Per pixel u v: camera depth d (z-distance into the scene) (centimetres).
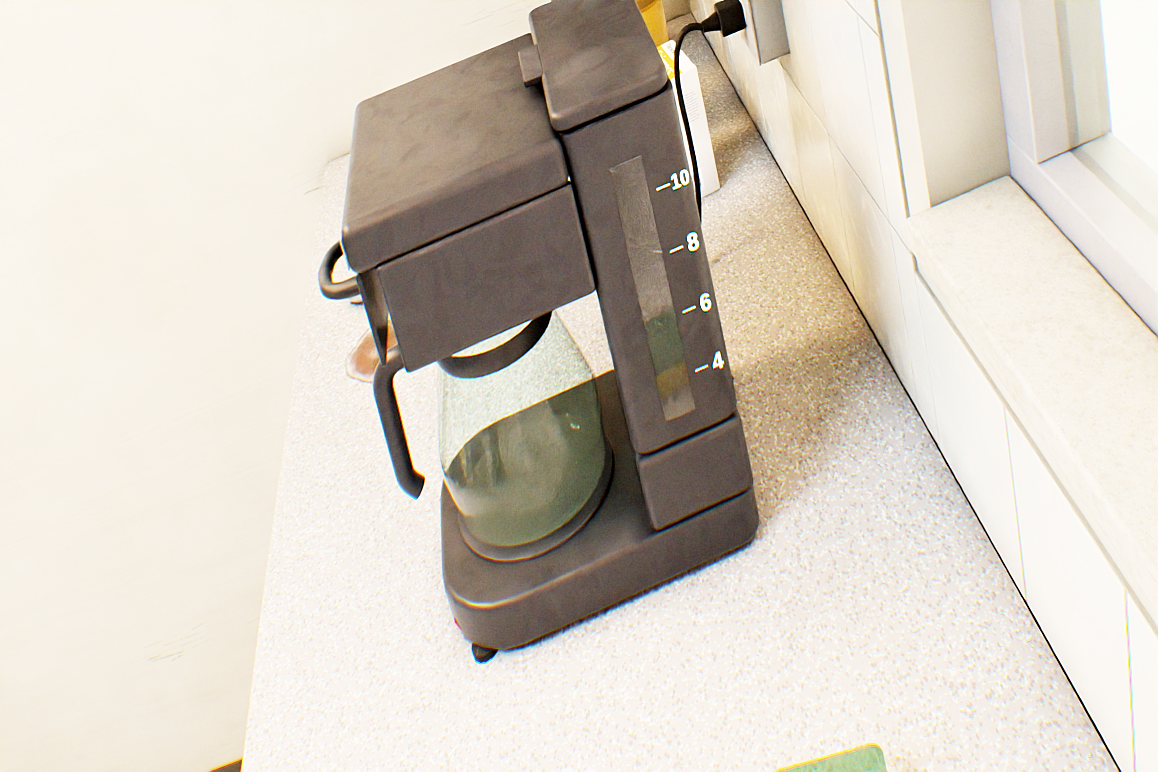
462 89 94.2
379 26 176.2
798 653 84.6
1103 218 73.2
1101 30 78.3
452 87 95.2
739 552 93.9
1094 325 69.4
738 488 91.8
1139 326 68.2
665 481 90.4
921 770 74.3
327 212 165.4
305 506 114.4
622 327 86.5
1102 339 68.3
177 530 189.7
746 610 89.1
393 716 90.4
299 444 123.0
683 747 81.1
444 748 86.6
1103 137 80.2
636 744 82.3
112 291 178.1
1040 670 77.4
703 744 80.8
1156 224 71.2
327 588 104.2
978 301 74.3
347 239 80.9
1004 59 81.0
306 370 134.1
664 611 91.3
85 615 190.3
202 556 191.7
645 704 84.9
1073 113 79.4
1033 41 77.5
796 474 98.9
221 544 191.8
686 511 91.4
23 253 174.0
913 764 74.8
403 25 176.9
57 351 178.7
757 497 98.1
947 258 78.7
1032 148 79.8
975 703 77.0
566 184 83.3
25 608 188.0
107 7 168.0
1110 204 74.1
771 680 83.4
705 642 87.8
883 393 103.6
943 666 80.1
